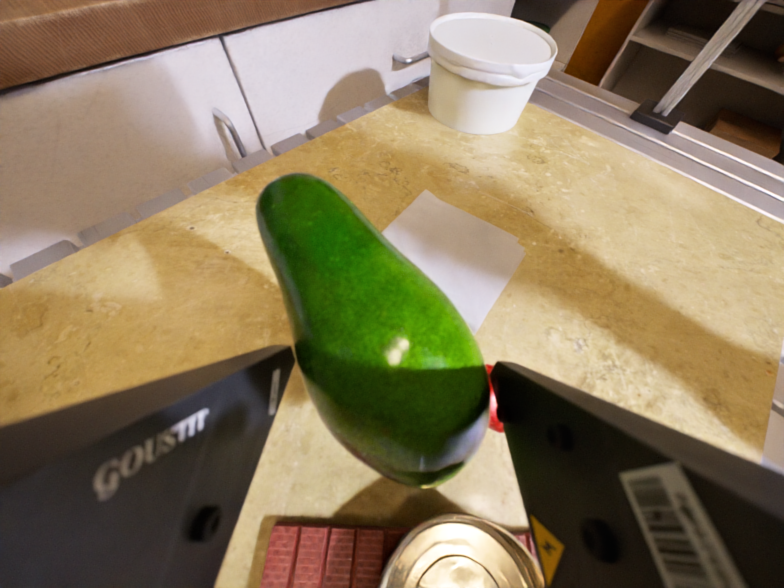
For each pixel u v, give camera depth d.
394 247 0.097
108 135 0.305
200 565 0.053
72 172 0.303
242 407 0.066
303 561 0.136
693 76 0.345
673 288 0.244
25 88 0.246
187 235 0.242
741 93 1.439
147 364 0.185
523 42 0.316
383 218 0.266
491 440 0.174
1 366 0.179
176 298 0.211
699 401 0.194
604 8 1.604
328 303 0.080
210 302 0.211
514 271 0.241
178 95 0.327
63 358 0.184
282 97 0.415
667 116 0.385
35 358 0.183
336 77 0.457
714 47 0.322
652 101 0.406
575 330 0.217
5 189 0.275
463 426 0.082
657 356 0.210
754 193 0.326
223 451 0.059
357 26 0.428
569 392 0.067
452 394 0.079
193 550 0.051
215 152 0.397
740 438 0.183
